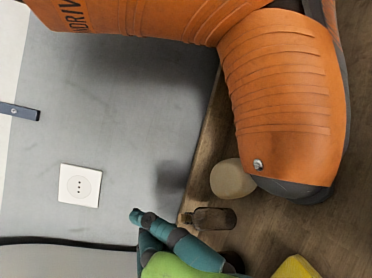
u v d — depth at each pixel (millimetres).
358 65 137
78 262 249
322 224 142
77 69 256
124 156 313
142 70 298
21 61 219
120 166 313
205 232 343
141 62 294
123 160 314
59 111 256
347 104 114
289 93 111
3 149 229
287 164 119
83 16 90
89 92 271
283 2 113
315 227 147
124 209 330
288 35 103
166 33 127
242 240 240
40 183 260
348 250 116
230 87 162
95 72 268
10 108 216
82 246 307
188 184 341
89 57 259
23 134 237
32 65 225
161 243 174
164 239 125
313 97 104
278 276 151
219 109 332
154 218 140
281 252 174
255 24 111
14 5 206
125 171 318
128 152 315
